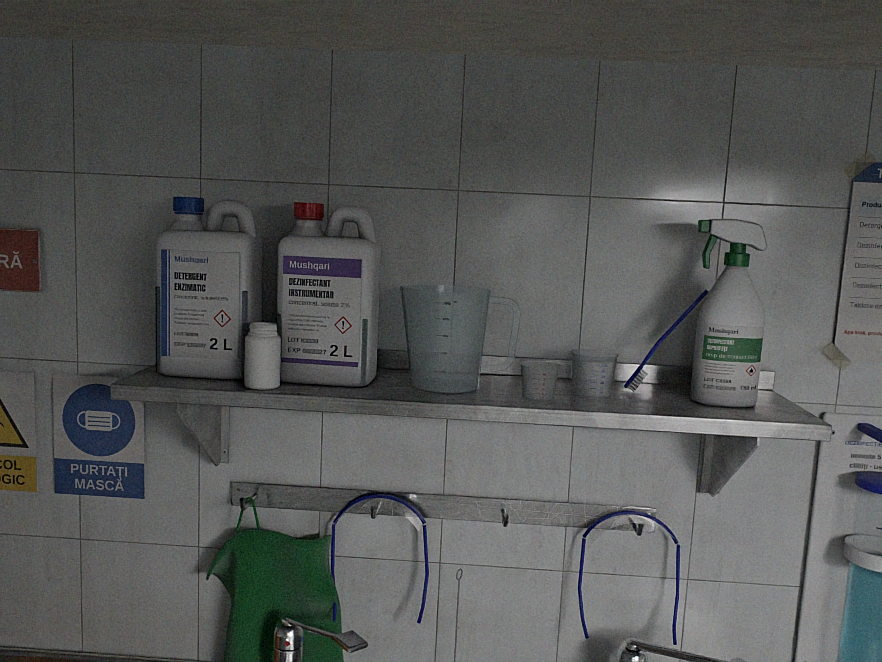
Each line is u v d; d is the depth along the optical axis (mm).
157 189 1271
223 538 1346
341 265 1102
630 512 1279
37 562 1369
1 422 1329
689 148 1222
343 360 1120
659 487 1296
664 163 1226
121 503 1347
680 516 1301
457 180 1246
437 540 1327
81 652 1377
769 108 1208
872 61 1191
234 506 1337
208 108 1250
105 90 1254
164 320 1127
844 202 1221
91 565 1365
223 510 1339
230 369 1133
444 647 1353
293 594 1294
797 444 1275
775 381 1263
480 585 1334
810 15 1187
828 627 1298
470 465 1307
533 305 1267
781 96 1204
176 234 1113
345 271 1103
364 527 1331
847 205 1221
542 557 1322
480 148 1237
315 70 1234
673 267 1247
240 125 1251
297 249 1106
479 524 1320
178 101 1251
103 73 1251
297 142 1250
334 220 1130
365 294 1110
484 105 1228
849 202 1221
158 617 1372
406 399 1072
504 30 1211
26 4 1242
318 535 1337
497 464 1304
